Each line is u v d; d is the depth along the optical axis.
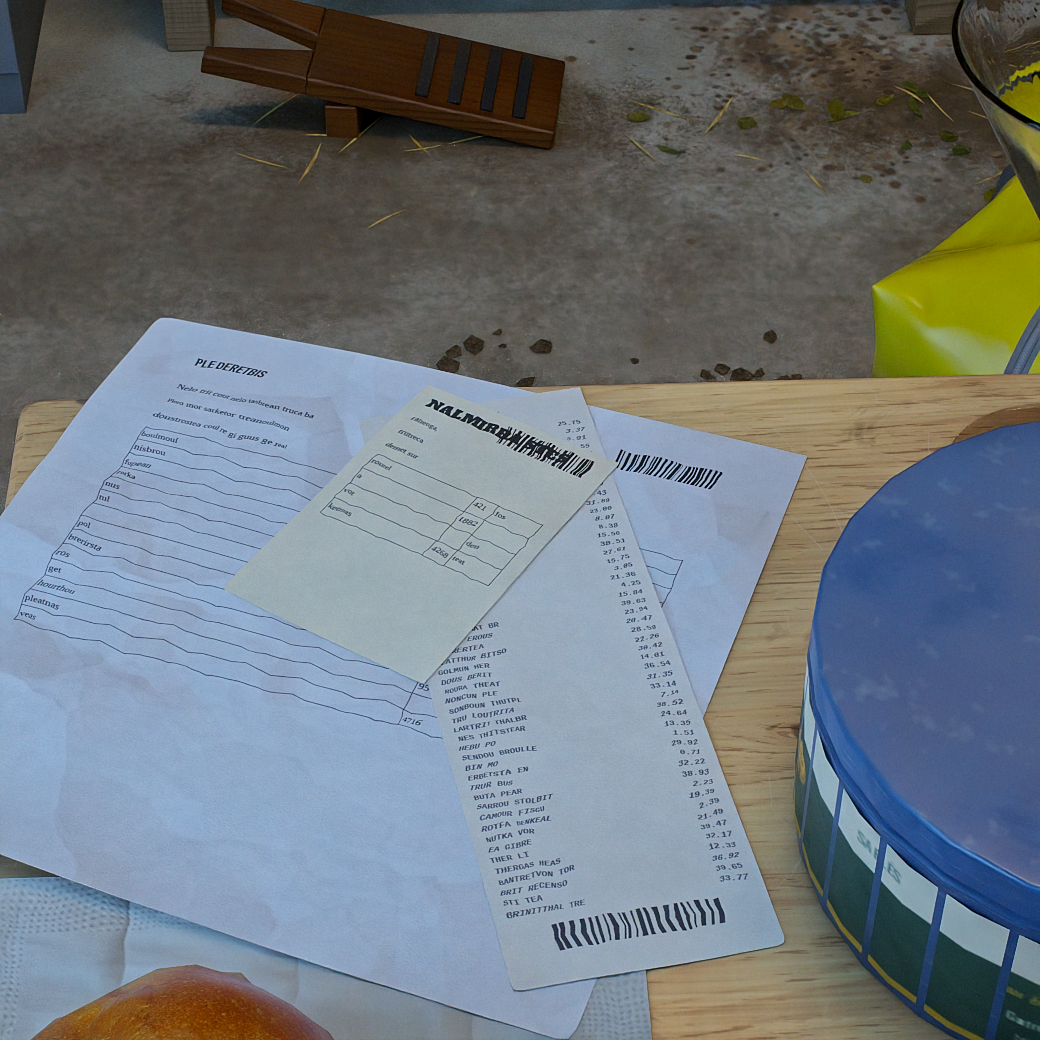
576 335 2.052
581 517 0.809
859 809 0.650
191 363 0.869
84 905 0.695
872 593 0.679
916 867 0.635
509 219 2.168
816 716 0.666
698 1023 0.667
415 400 0.850
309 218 2.167
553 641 0.768
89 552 0.795
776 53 2.356
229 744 0.737
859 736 0.641
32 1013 0.668
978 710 0.648
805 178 2.212
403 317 2.069
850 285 2.101
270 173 2.217
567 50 2.362
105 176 2.213
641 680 0.756
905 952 0.657
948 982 0.649
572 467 0.825
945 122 2.274
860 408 0.850
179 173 2.216
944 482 0.711
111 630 0.771
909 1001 0.668
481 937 0.686
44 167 2.223
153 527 0.804
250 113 2.285
